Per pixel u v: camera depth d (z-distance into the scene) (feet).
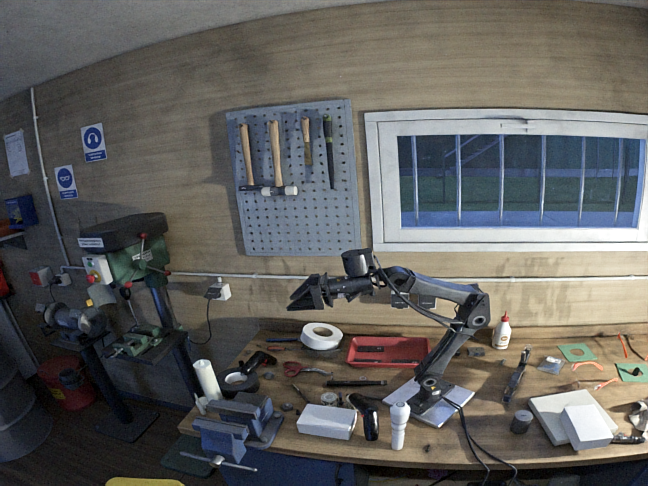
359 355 4.280
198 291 5.258
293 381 3.826
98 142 4.739
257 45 3.777
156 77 4.189
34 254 6.035
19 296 6.747
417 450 2.640
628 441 2.166
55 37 3.018
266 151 4.187
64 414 6.148
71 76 4.460
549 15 2.918
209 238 4.869
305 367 4.067
